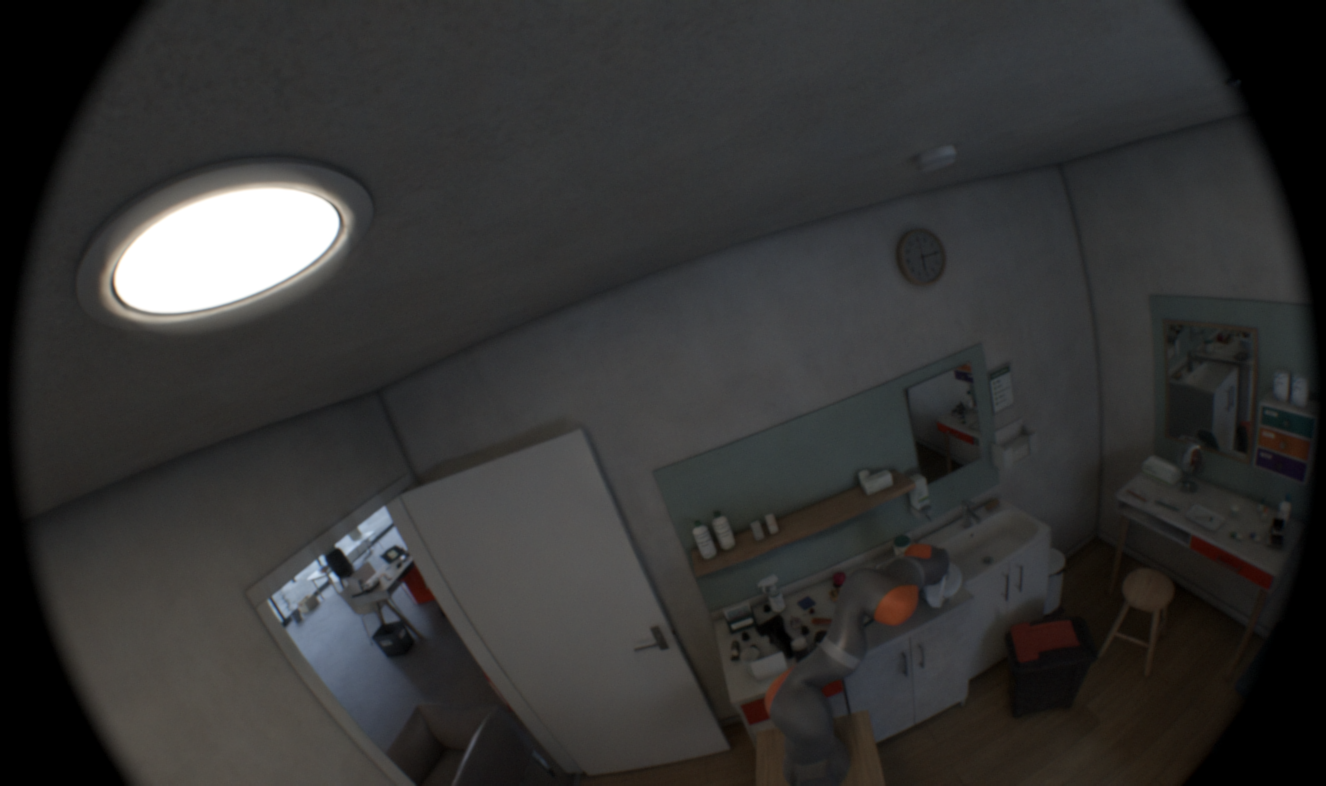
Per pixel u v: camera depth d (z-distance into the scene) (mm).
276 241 242
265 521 959
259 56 99
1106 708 1143
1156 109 549
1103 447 1966
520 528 1724
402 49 147
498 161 317
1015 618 1664
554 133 309
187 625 582
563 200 484
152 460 572
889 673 1539
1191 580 1272
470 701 3006
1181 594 1304
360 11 111
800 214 1377
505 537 1733
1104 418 1917
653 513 1924
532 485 1684
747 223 1219
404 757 1741
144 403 324
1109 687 1223
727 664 1714
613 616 1813
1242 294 818
